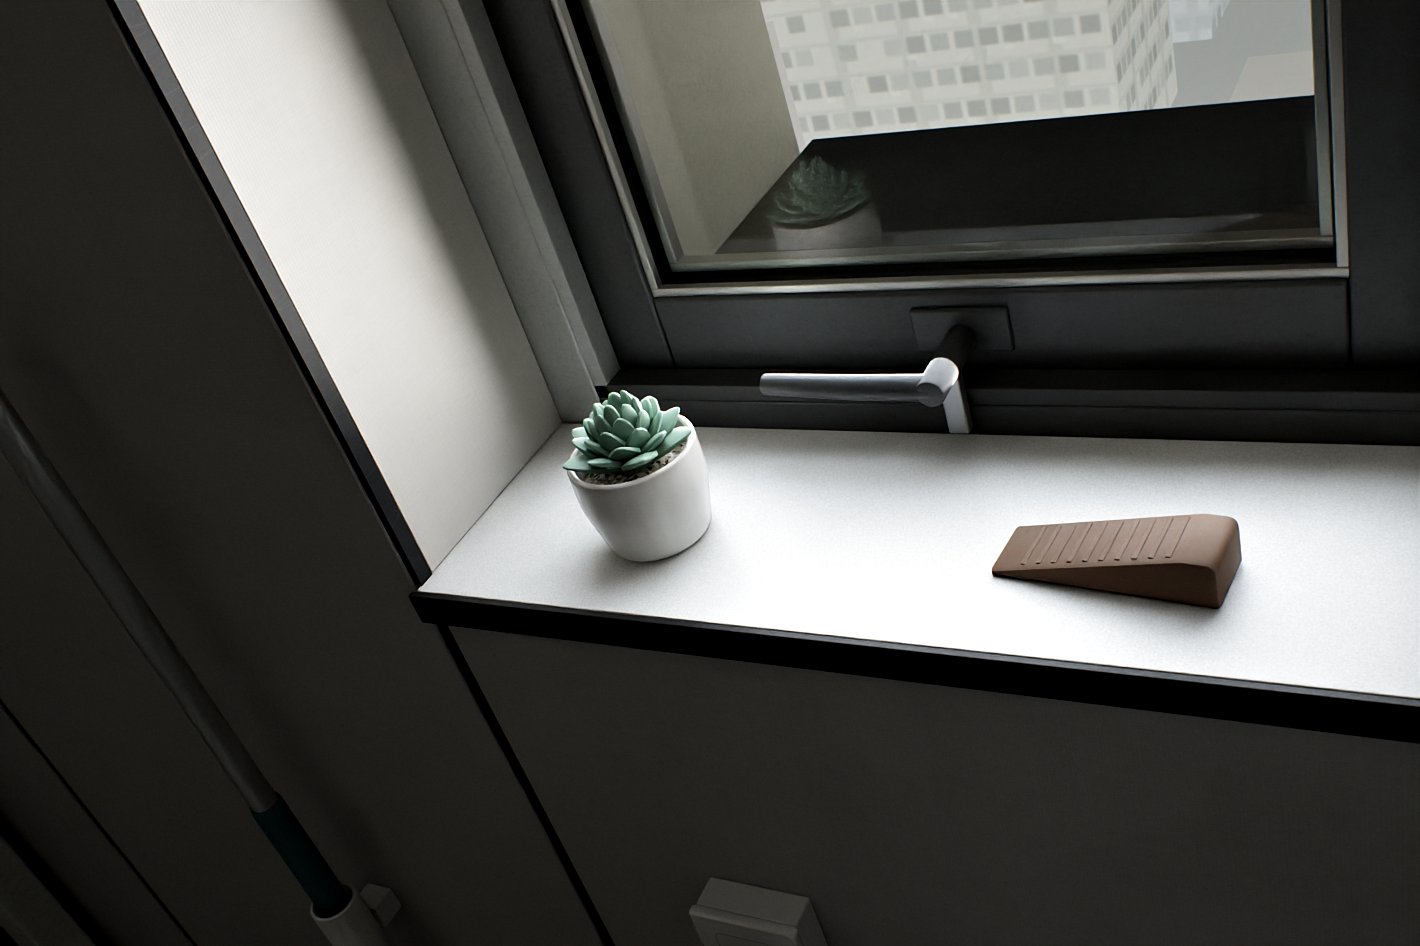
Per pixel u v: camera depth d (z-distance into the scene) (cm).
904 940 94.0
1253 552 72.9
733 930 96.0
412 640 96.5
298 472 89.5
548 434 103.1
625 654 86.8
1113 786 75.3
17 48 75.3
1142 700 69.1
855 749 82.9
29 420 99.8
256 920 144.8
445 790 108.5
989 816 81.5
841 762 84.3
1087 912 83.4
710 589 83.2
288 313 81.0
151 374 89.5
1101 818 77.4
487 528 95.6
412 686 100.5
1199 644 68.7
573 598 86.3
